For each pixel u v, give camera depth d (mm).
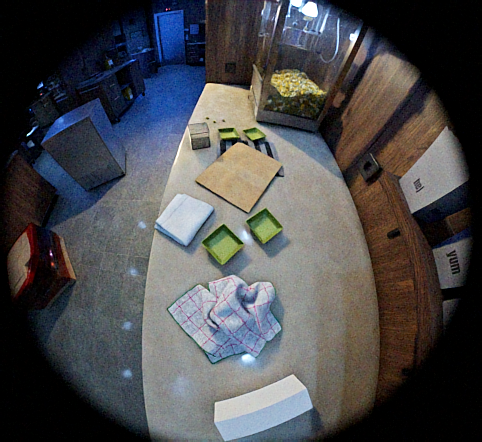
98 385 620
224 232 429
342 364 286
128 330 936
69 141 873
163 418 187
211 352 284
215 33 611
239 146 591
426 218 142
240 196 487
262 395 229
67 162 1005
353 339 320
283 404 192
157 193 1520
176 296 347
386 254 376
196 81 3137
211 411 218
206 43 675
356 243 464
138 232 1316
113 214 1361
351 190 560
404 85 218
